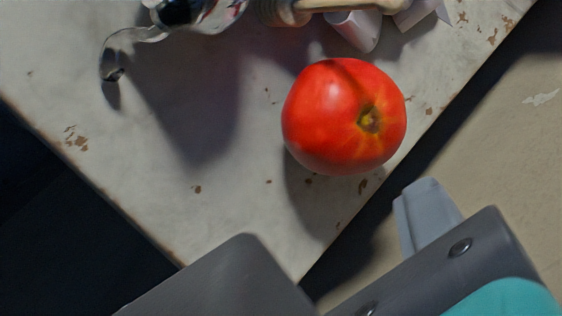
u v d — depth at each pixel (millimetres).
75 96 316
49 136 310
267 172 378
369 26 396
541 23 583
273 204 381
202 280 94
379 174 427
